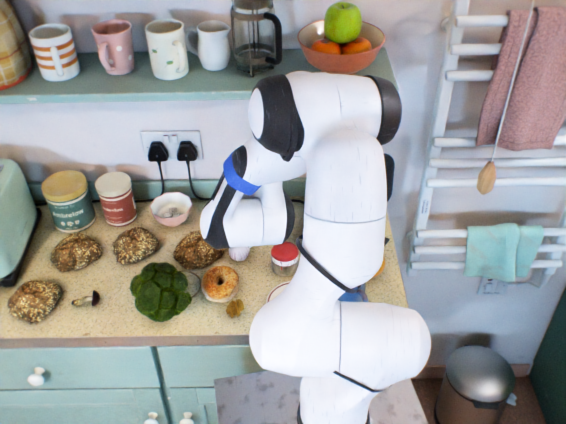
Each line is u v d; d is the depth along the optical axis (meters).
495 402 1.816
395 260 1.427
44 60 1.220
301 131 0.771
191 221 1.550
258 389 1.173
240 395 1.164
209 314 1.310
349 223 0.748
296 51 1.345
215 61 1.256
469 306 1.951
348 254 0.759
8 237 1.350
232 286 1.331
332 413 0.884
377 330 0.802
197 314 1.310
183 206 1.563
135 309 1.325
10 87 1.239
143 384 1.383
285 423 1.116
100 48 1.195
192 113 1.469
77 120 1.480
